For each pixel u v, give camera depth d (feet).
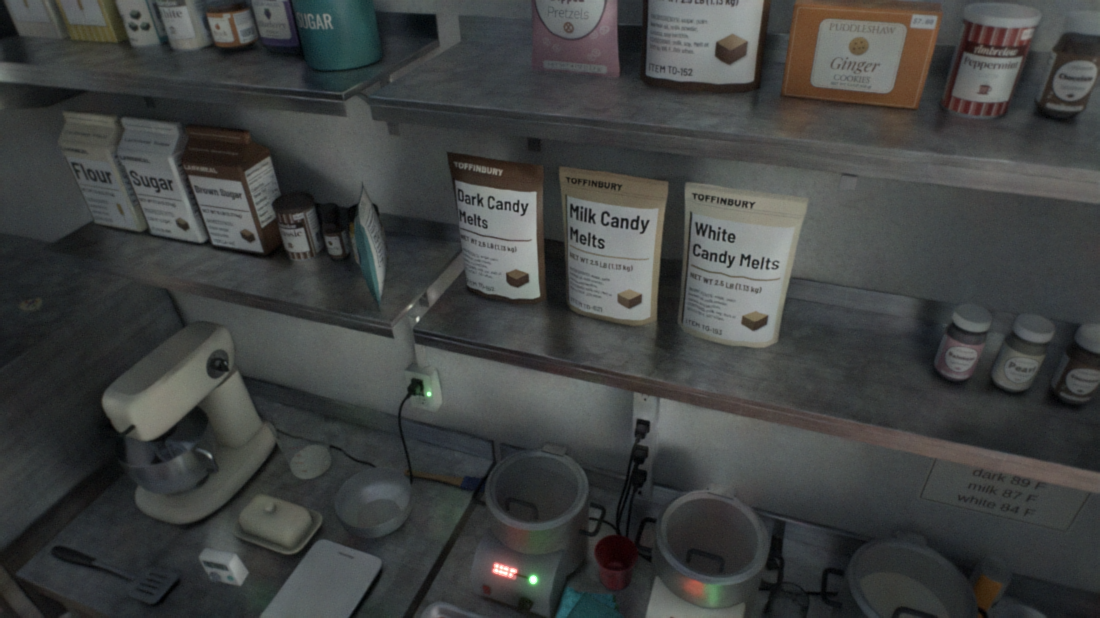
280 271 4.370
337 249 4.374
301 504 5.411
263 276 4.330
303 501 5.435
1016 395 3.251
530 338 3.733
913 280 3.651
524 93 3.042
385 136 4.329
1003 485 4.149
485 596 4.681
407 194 4.526
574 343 3.685
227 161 4.199
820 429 3.247
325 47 3.344
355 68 3.434
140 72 3.532
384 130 4.306
